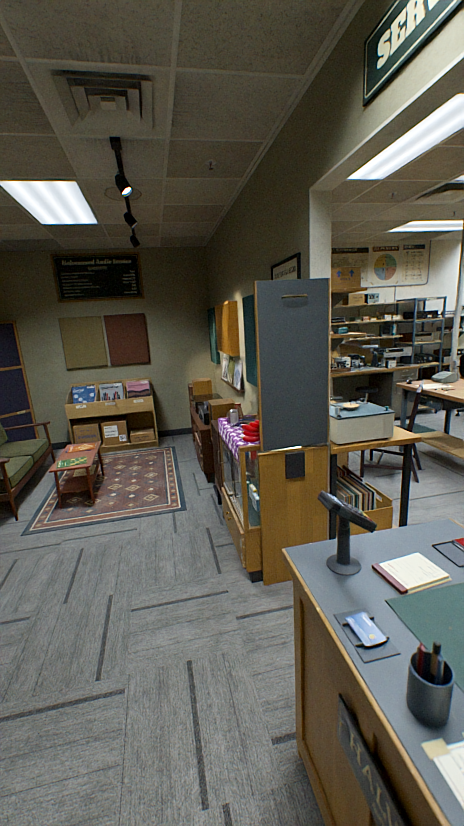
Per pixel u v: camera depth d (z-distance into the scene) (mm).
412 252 5807
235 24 1363
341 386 6118
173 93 1741
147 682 1769
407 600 943
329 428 2206
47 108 1794
